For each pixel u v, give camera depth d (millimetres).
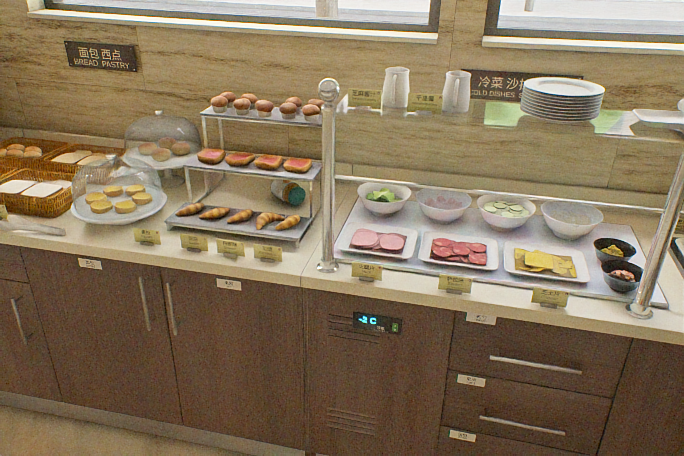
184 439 2227
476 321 1594
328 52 2051
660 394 1563
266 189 2180
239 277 1695
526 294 1576
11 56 2366
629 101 1896
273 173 1867
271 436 2013
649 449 1655
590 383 1599
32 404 2345
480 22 1890
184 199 2086
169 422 2107
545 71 1912
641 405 1593
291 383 1873
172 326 1821
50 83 2382
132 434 2255
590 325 1494
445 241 1768
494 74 1945
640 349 1514
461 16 1895
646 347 1508
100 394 2124
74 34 2255
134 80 2284
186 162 1939
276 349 1820
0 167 2252
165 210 2002
